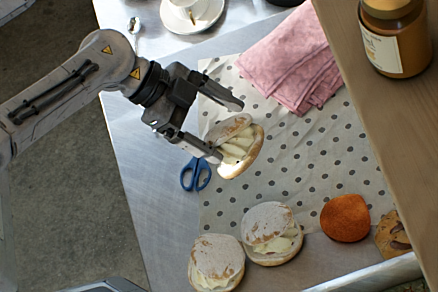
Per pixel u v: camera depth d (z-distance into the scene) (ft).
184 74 5.862
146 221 6.806
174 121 5.785
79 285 9.397
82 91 5.547
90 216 10.470
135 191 6.926
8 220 6.698
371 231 6.431
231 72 7.179
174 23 7.869
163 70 5.832
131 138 7.120
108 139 10.837
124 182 6.976
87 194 10.593
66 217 10.526
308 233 6.518
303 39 7.049
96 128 10.931
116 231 10.328
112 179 10.608
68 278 10.210
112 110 7.258
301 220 6.563
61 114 5.531
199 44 7.349
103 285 9.140
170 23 7.867
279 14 7.314
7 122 5.275
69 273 10.233
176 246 6.677
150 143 7.069
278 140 6.858
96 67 5.582
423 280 6.039
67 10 11.734
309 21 7.103
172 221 6.765
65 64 5.573
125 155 7.069
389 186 4.231
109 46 5.691
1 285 6.434
